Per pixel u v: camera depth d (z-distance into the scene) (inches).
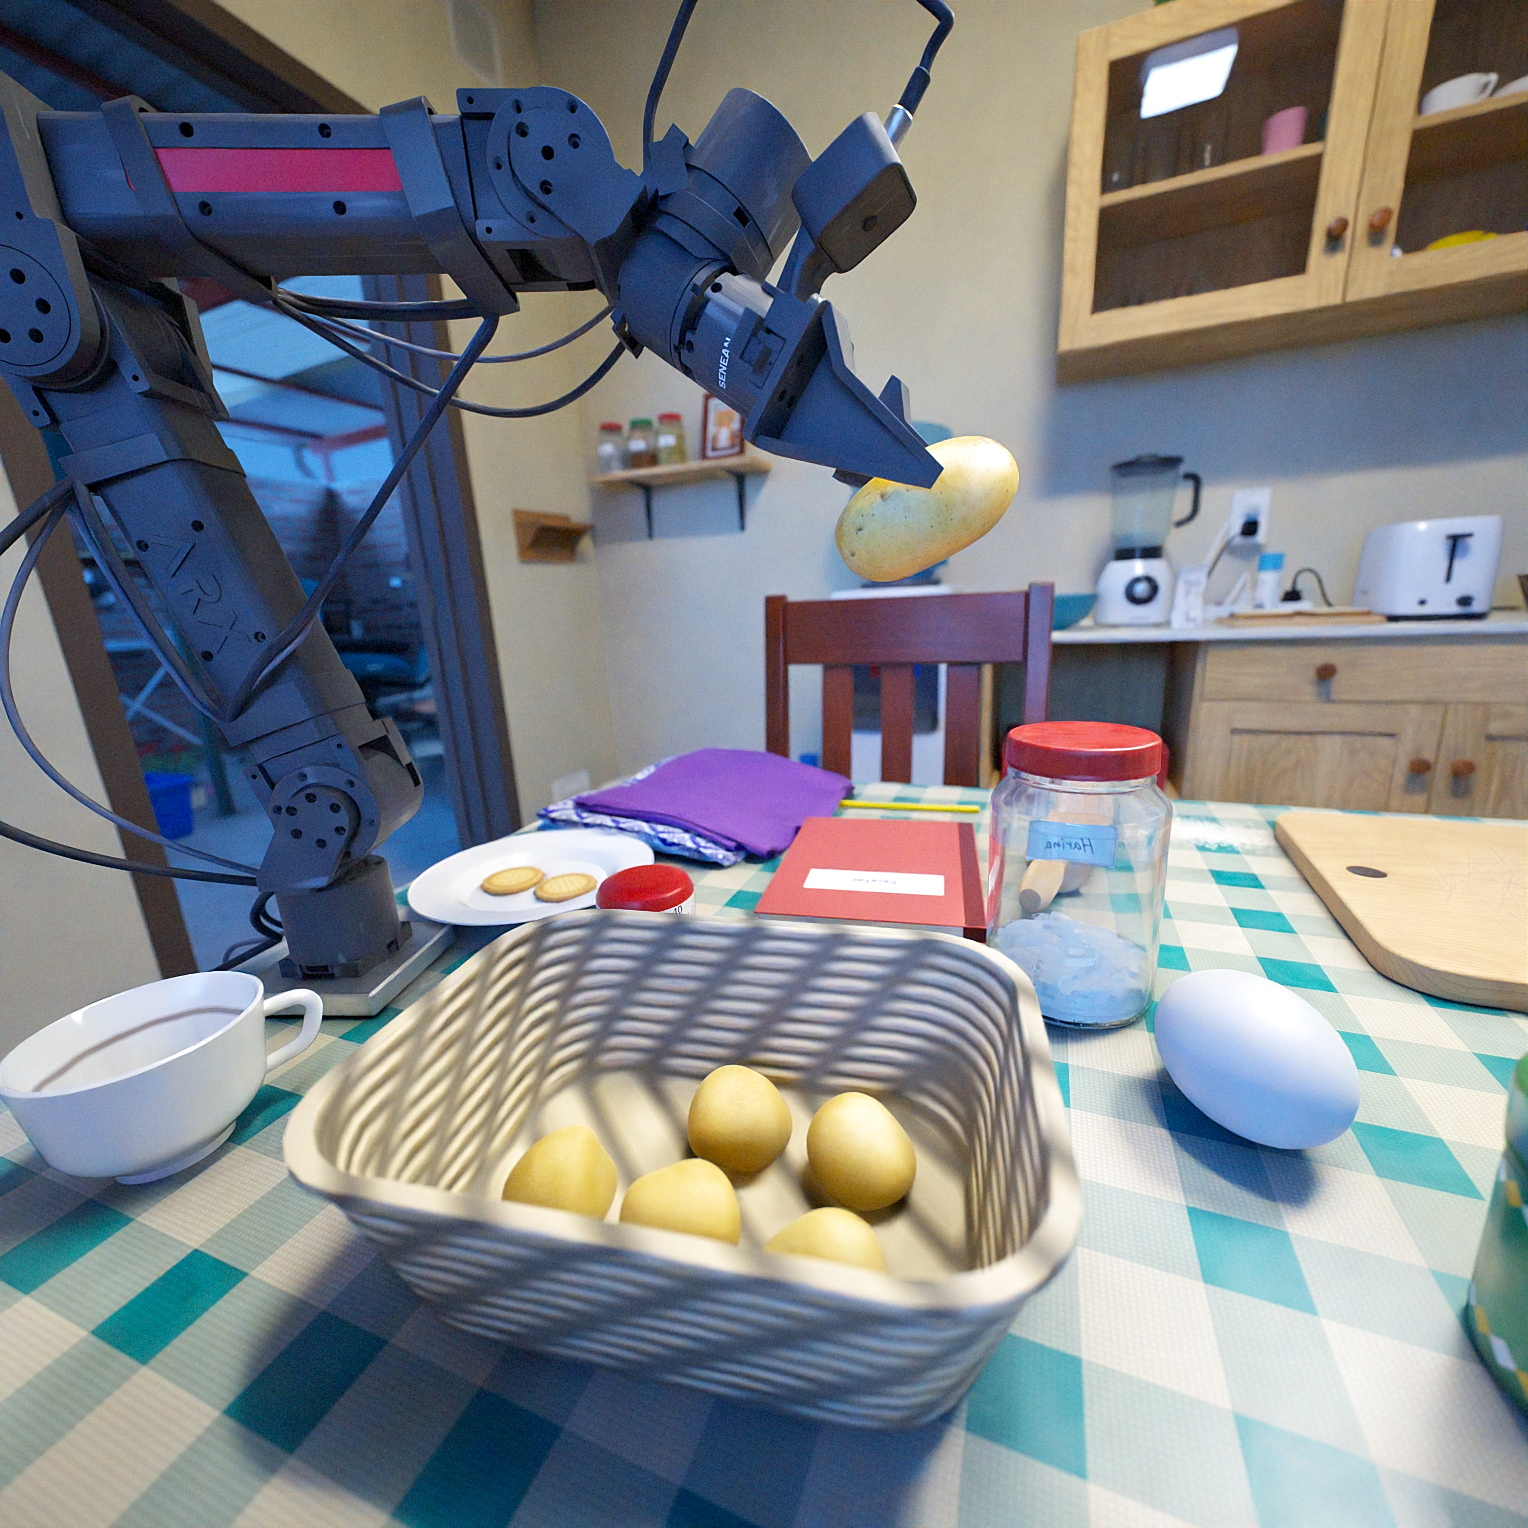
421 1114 10.19
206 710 14.58
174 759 188.68
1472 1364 8.12
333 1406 8.22
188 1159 11.86
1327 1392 7.89
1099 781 12.99
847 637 36.58
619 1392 8.19
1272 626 55.56
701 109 75.18
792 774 30.45
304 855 15.29
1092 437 69.22
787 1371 7.17
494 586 77.05
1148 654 71.82
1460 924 16.28
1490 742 51.58
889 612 35.61
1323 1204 10.15
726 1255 6.42
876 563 12.76
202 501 13.98
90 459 13.35
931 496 12.12
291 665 14.86
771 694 38.32
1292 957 16.49
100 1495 7.56
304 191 12.83
